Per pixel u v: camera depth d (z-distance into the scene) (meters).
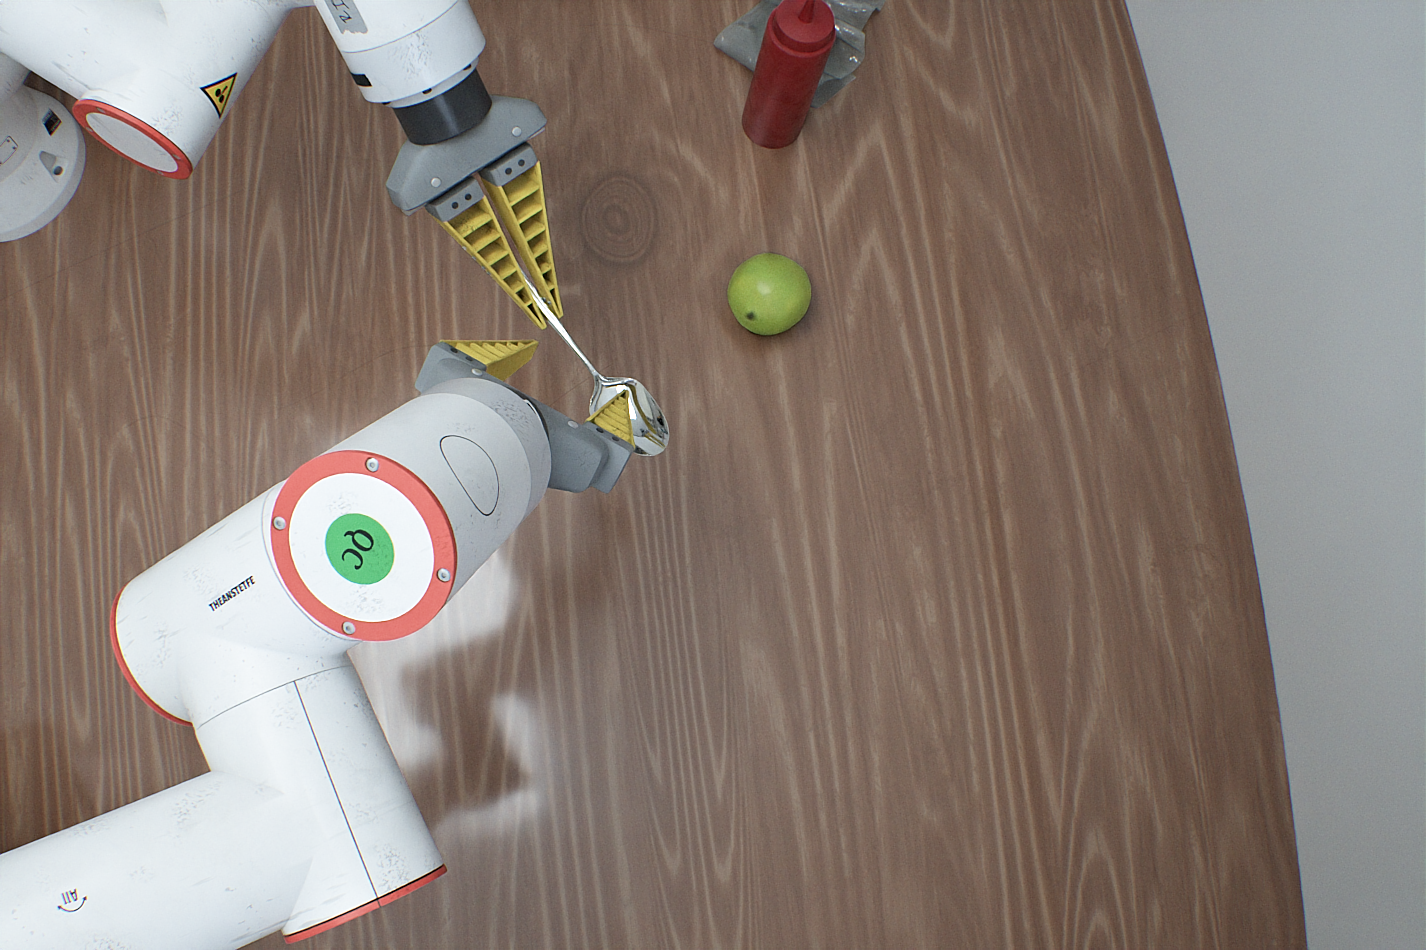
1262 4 0.908
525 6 1.086
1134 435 1.043
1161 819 0.972
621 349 1.022
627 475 0.999
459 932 0.911
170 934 0.447
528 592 0.973
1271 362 0.973
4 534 0.946
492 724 0.948
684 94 1.078
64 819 0.902
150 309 0.997
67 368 0.980
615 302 1.030
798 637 0.982
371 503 0.460
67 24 0.593
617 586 0.979
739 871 0.938
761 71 0.967
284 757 0.488
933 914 0.942
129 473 0.966
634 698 0.961
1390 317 0.805
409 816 0.512
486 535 0.498
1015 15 1.127
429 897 0.915
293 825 0.479
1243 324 1.011
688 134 1.070
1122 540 1.021
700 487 1.002
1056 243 1.076
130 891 0.441
